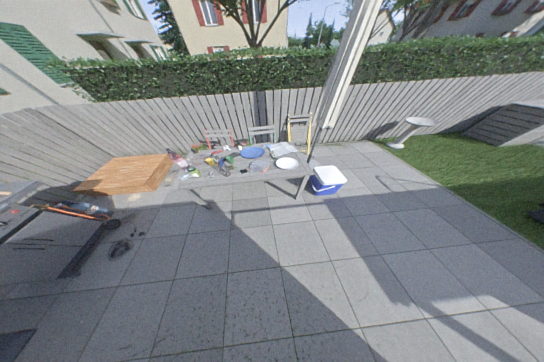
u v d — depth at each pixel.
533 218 1.393
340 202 1.695
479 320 0.920
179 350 0.881
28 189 1.052
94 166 2.172
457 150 2.412
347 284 1.094
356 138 2.728
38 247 1.023
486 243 1.274
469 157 2.242
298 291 1.075
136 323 0.981
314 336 0.900
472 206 1.571
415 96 2.043
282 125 2.263
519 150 2.302
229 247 1.352
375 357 0.828
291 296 1.054
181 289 1.117
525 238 1.290
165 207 1.757
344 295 1.045
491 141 2.493
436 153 2.385
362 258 1.227
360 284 1.091
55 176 1.741
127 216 1.680
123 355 0.876
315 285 1.098
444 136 2.814
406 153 2.407
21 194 1.018
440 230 1.383
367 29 0.842
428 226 1.419
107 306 1.060
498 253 1.209
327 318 0.959
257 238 1.403
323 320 0.952
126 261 1.295
